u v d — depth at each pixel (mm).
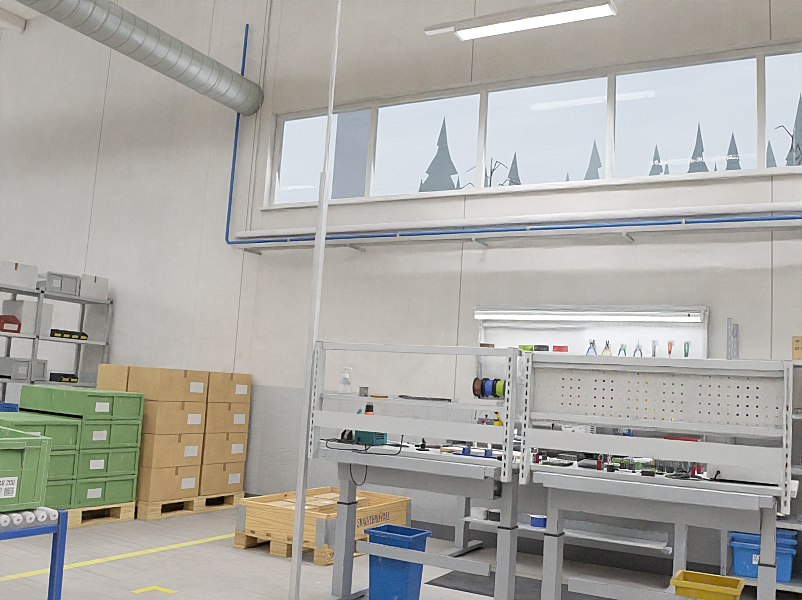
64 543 2334
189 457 6600
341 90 7330
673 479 3258
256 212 7651
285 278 7364
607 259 5869
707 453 3146
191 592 4228
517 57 6463
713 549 5235
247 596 4232
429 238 6366
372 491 6603
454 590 4654
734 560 4843
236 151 7892
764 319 5270
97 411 5875
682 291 5566
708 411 3220
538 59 6365
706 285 5489
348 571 4235
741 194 5449
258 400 7333
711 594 3370
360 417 3982
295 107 7582
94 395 5842
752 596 4859
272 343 7339
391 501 6203
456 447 4156
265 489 7159
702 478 3276
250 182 7741
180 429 6509
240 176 7819
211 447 6840
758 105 5550
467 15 6755
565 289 6001
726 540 4810
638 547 5481
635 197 5823
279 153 7743
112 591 4124
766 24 5504
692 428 3212
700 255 5536
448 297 6490
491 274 6325
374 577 4214
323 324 7079
